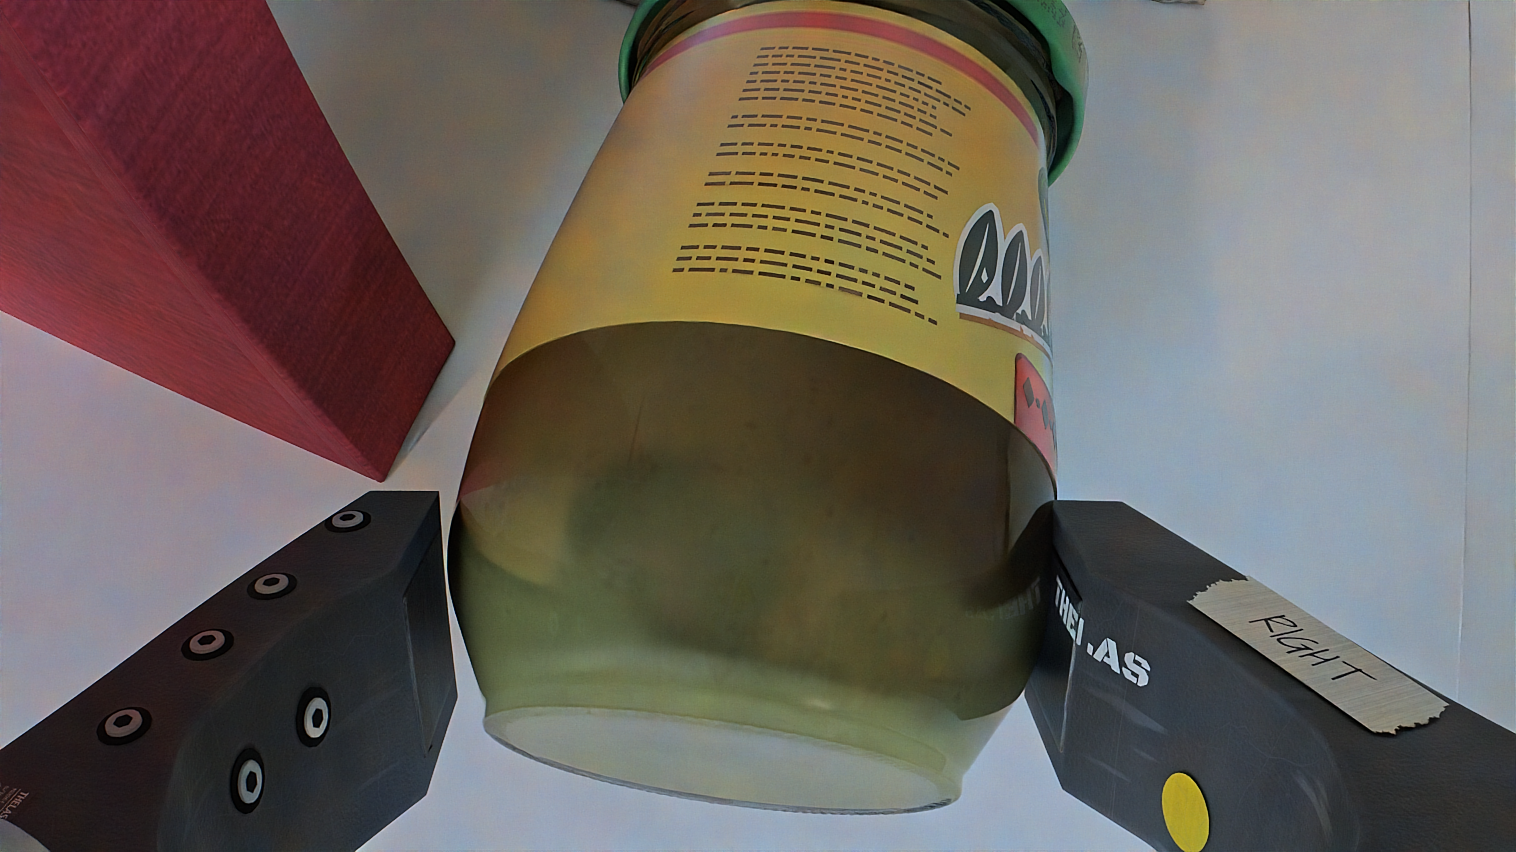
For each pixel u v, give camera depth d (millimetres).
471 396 164
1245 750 113
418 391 158
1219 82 210
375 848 144
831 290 111
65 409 141
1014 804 169
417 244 167
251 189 100
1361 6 224
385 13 175
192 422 149
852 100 121
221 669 76
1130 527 137
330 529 100
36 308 128
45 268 108
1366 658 117
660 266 108
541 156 176
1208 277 199
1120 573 126
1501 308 213
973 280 124
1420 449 199
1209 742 118
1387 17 225
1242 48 214
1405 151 216
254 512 149
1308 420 196
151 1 70
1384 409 200
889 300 115
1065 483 183
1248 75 212
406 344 149
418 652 105
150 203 83
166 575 142
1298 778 107
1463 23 230
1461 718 110
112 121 72
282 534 150
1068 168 198
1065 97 165
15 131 71
